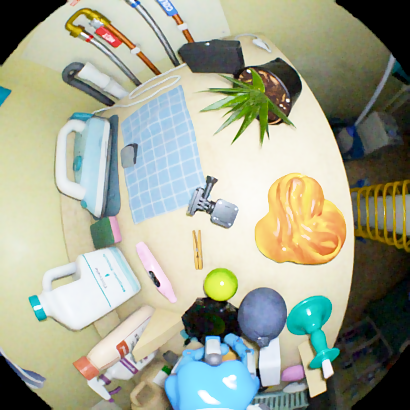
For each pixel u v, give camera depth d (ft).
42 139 0.751
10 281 0.344
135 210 1.031
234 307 0.810
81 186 0.914
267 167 0.753
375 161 2.242
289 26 0.461
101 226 1.044
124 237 1.092
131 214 1.057
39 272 0.645
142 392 0.673
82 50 0.448
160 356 1.079
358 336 1.823
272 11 0.336
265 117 0.573
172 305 0.976
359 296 2.437
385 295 1.847
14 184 0.513
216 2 0.324
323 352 0.306
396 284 1.605
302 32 0.475
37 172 0.741
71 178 1.066
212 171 0.852
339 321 0.570
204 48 0.554
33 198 0.705
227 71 0.727
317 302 0.631
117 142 1.102
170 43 0.747
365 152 1.980
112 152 1.110
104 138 1.027
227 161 0.822
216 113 0.829
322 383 0.239
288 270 0.726
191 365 0.309
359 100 1.200
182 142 0.897
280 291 0.739
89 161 0.936
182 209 0.919
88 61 0.603
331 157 0.620
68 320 0.446
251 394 0.195
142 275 1.050
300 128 0.672
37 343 0.303
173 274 0.958
